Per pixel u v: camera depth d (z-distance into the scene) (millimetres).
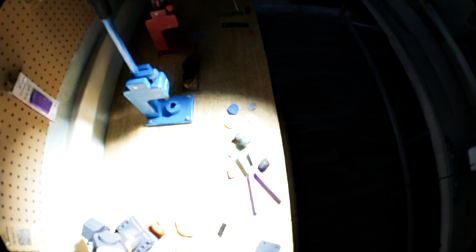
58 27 316
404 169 1052
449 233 439
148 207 533
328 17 2123
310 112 1593
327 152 1457
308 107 1611
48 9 253
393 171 1358
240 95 679
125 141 618
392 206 1234
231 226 517
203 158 596
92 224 298
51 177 324
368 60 1432
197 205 537
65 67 379
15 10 134
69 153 393
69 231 309
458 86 830
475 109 755
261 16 2085
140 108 563
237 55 751
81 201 398
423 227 1085
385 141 1472
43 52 279
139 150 606
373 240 1135
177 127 637
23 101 207
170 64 742
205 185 564
